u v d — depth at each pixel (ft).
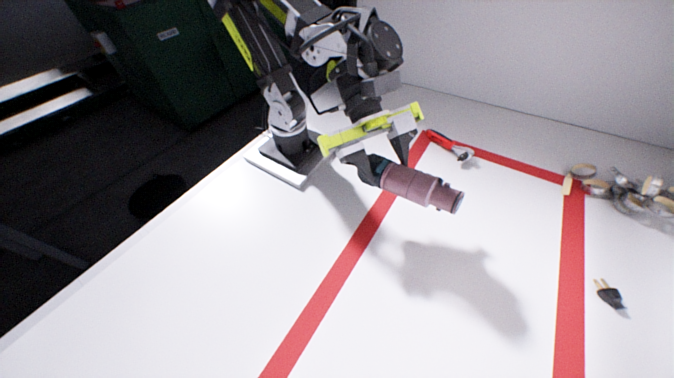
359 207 1.787
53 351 1.307
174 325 1.354
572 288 1.355
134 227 5.066
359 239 1.622
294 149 2.010
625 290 1.333
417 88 2.791
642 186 1.662
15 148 7.089
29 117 8.166
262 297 1.422
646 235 1.524
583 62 1.921
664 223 1.568
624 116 1.996
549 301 1.321
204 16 5.890
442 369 1.162
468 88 2.525
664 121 1.886
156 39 5.324
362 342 1.251
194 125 6.876
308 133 2.214
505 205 1.724
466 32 2.218
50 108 8.473
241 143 6.626
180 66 5.937
